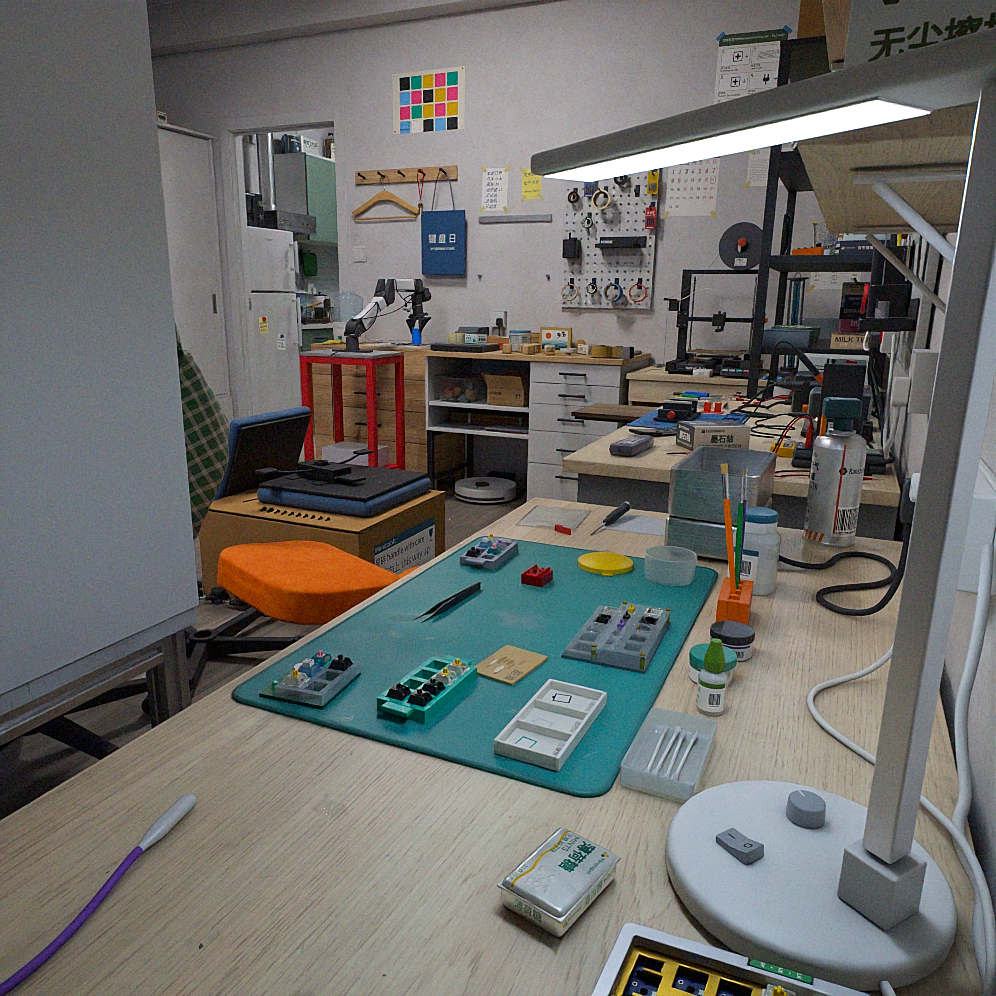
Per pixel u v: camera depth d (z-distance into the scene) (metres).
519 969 0.381
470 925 0.408
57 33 0.681
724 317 3.521
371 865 0.450
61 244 0.707
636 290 3.949
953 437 0.330
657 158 0.465
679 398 2.079
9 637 0.707
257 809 0.497
